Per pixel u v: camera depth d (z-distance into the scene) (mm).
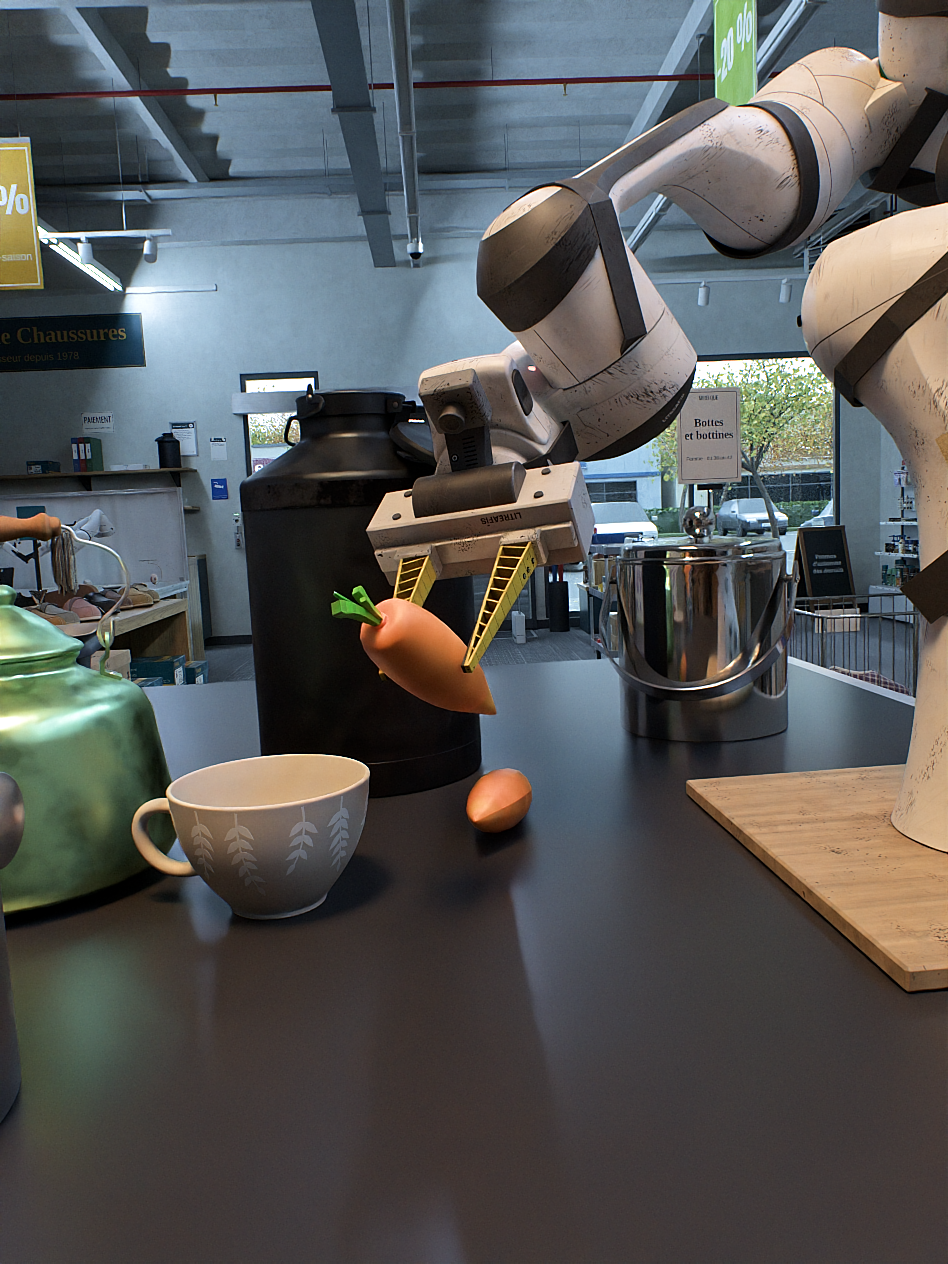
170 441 9021
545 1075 389
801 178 719
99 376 9168
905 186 812
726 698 918
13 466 9229
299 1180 334
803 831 626
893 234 572
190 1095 387
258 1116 371
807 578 9204
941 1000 433
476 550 609
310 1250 301
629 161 656
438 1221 311
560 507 582
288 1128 363
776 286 9355
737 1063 391
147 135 7950
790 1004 436
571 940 511
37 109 7236
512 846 661
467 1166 337
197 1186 333
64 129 7628
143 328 9135
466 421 610
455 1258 295
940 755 586
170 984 483
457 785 818
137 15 6083
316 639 778
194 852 538
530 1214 312
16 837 358
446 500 605
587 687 1247
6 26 6099
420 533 617
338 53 4938
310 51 6635
